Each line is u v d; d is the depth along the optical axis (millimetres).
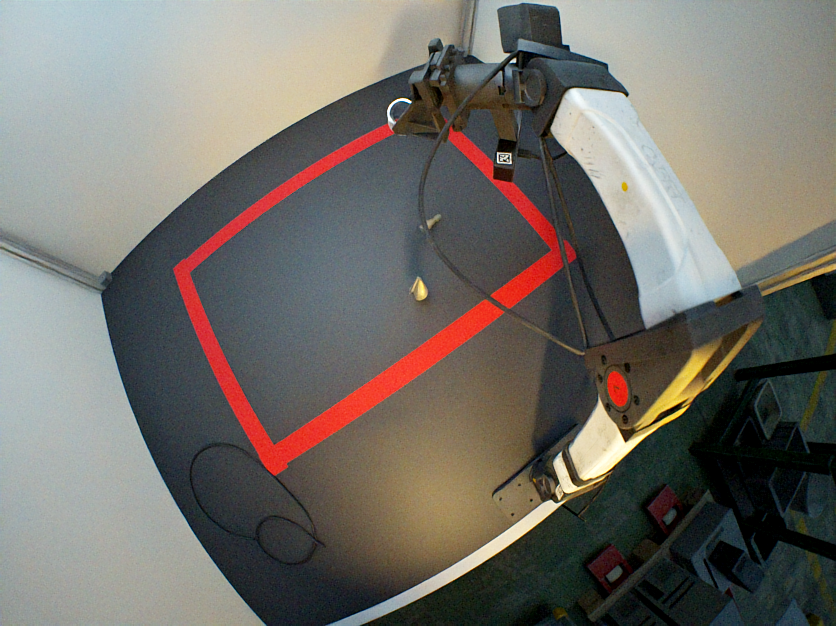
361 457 517
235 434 525
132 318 578
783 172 263
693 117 363
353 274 587
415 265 589
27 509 189
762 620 783
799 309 1266
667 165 164
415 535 484
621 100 182
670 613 611
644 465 1129
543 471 424
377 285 582
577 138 206
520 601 1008
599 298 571
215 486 500
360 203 619
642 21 312
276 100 586
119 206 499
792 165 243
